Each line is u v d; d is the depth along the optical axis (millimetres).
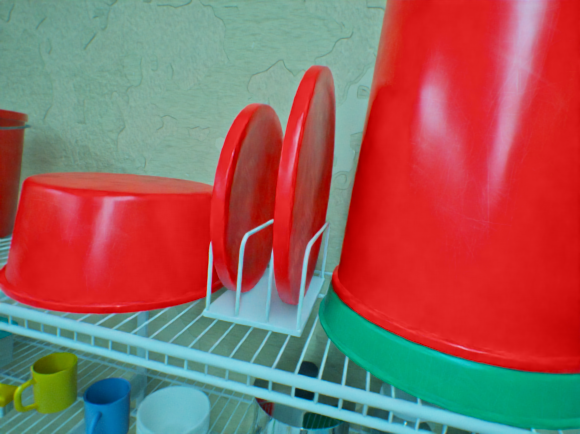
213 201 387
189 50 701
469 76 307
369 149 406
